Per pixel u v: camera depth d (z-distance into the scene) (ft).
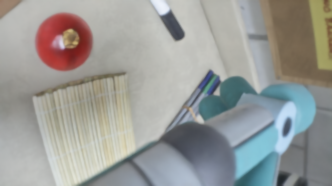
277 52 1.176
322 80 1.097
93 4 0.831
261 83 1.494
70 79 0.823
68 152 0.828
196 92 1.309
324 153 1.548
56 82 0.787
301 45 1.046
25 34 0.683
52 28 0.587
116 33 0.924
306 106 0.307
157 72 1.113
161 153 0.199
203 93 1.306
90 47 0.667
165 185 0.176
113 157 0.981
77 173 0.866
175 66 1.191
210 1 1.196
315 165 1.717
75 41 0.605
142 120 1.097
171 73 1.180
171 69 1.175
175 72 1.198
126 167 0.190
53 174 0.796
